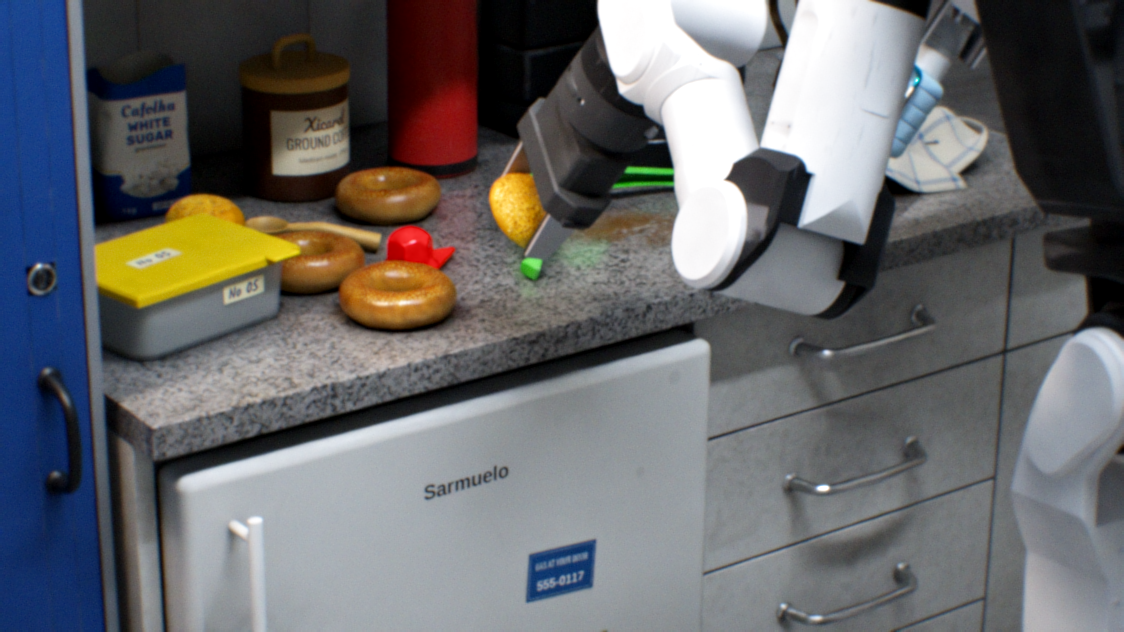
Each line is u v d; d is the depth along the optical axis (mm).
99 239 2450
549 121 2113
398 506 2207
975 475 2705
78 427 2016
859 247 1814
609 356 2328
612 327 2289
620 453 2340
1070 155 1872
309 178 2545
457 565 2267
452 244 2444
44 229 1993
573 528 2334
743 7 2006
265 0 2678
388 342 2210
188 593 2110
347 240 2351
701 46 2003
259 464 2112
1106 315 1925
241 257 2210
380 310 2219
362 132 2776
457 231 2479
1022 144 1922
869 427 2585
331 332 2230
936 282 2578
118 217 2494
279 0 2688
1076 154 1865
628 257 2414
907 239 2477
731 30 2002
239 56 2680
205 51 2654
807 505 2566
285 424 2111
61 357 2037
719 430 2462
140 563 2117
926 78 2233
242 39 2676
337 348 2196
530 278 2360
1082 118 1843
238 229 2278
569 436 2298
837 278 1827
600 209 2101
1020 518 2066
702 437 2395
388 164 2657
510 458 2265
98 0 2563
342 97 2547
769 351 2469
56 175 1985
